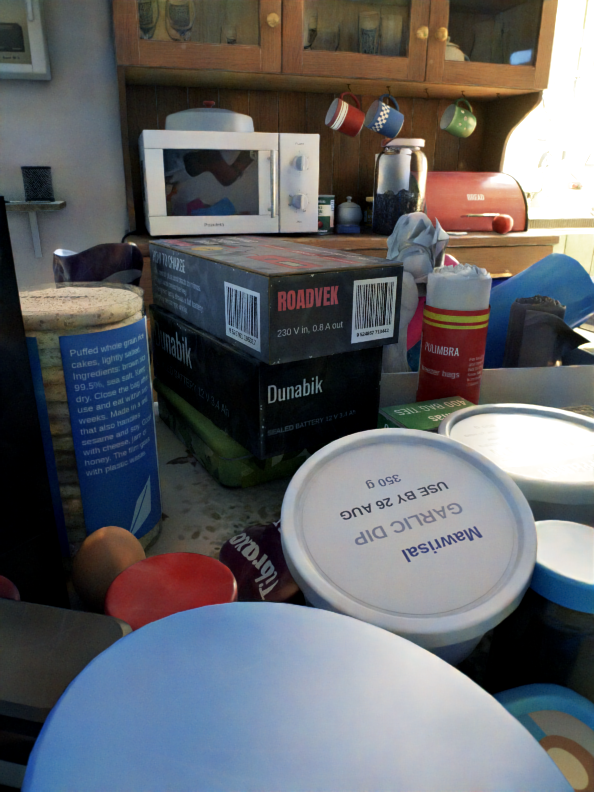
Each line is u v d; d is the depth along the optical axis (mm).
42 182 1646
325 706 108
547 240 1773
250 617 129
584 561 249
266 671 114
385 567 239
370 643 130
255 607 133
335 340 425
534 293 605
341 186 1980
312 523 258
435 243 539
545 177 3677
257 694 107
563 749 212
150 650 112
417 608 225
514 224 1858
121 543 323
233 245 537
